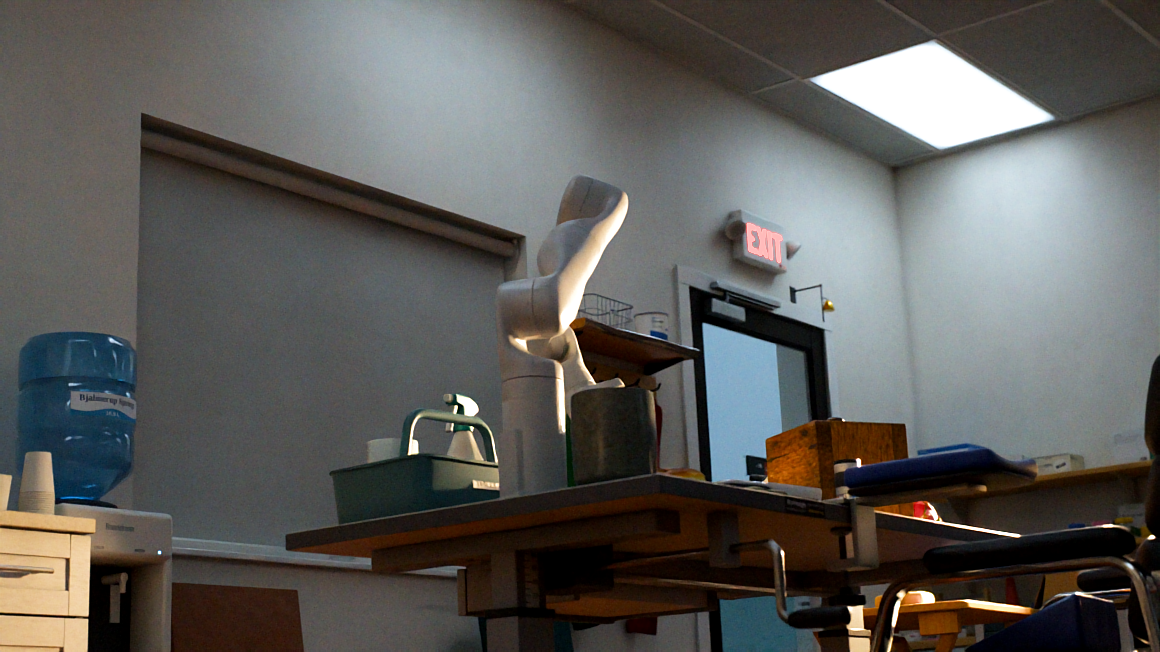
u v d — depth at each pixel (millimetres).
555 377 2549
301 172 5128
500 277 5822
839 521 2581
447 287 5597
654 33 6552
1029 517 7450
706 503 2331
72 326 4309
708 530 2407
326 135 5161
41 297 4253
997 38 6730
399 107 5447
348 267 5252
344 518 2668
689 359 6171
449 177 5576
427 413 2734
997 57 6916
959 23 6575
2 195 4220
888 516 2704
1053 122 7669
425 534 2525
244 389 4830
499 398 5698
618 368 6076
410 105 5491
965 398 7733
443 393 5485
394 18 5510
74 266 4348
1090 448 7334
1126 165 7453
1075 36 6741
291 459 4920
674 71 6786
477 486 2645
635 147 6465
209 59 4845
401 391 5333
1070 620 2798
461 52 5748
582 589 2542
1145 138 7420
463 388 5565
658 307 6384
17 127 4292
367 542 2587
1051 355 7515
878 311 7773
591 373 5847
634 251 6330
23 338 4190
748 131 7156
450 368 5534
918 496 2554
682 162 6706
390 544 2621
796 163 7429
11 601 3364
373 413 5218
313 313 5098
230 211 4915
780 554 2350
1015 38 6737
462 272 5671
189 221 4788
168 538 3953
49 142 4360
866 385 7550
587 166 6196
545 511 2347
